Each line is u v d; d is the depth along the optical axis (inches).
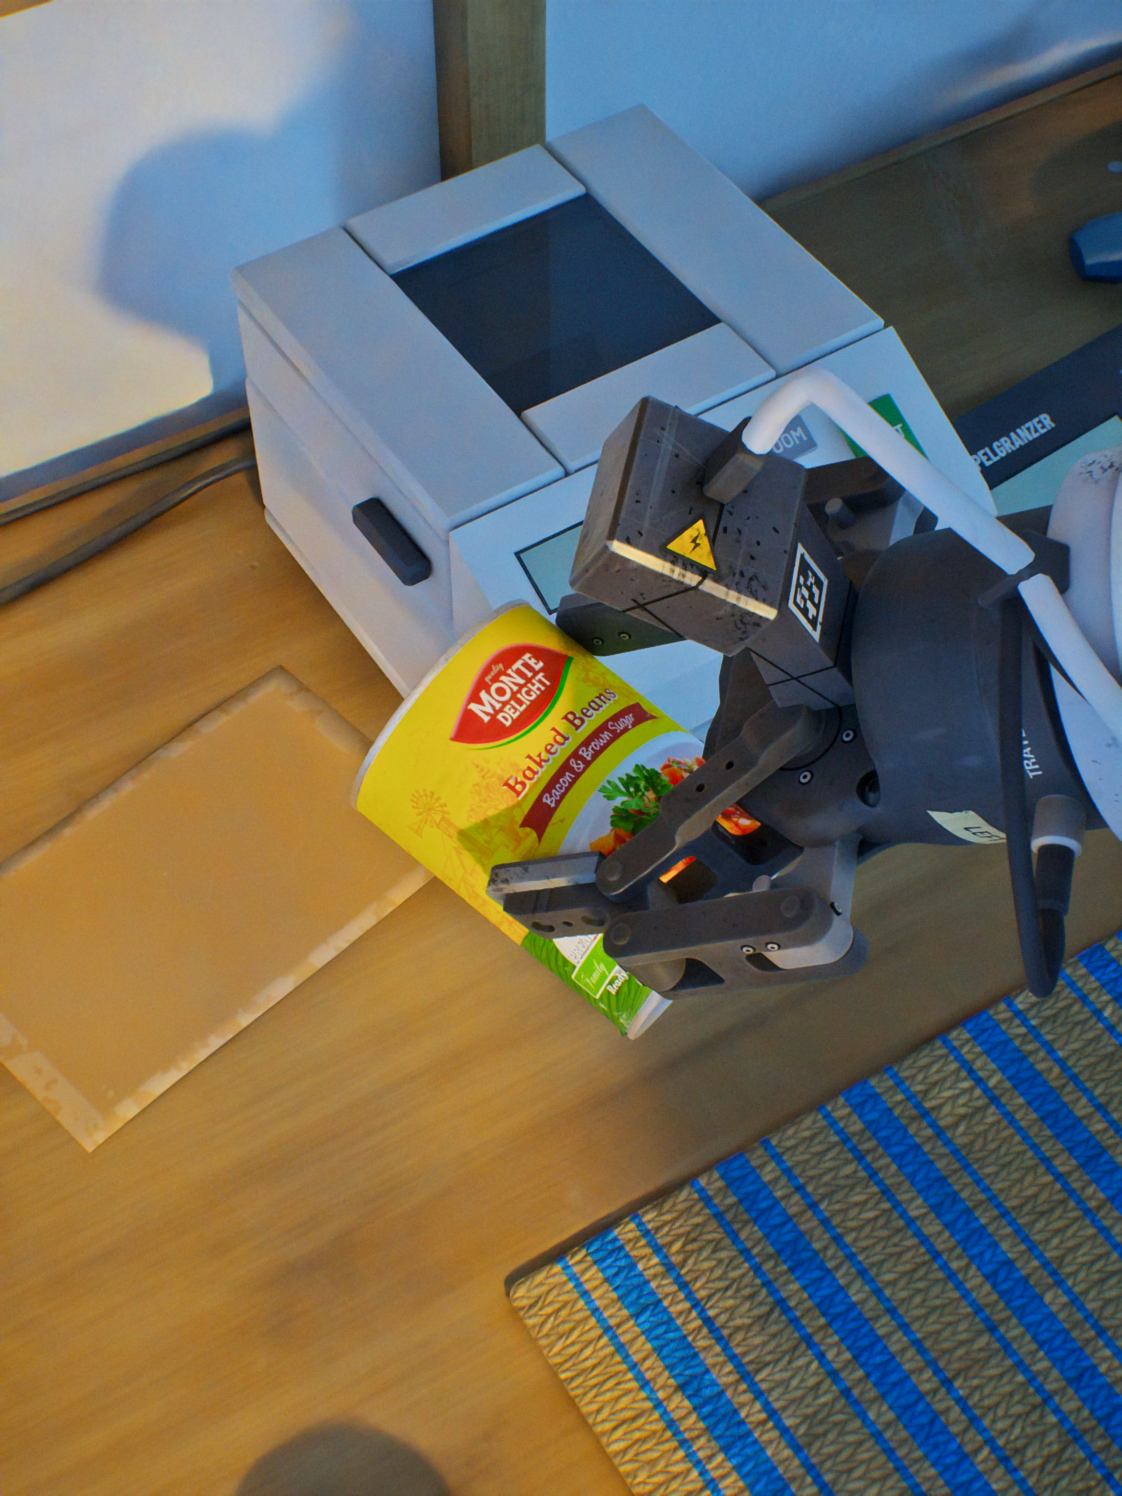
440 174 38.50
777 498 19.00
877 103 43.39
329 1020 31.30
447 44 35.69
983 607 18.74
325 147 36.68
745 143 42.16
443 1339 28.48
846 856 20.14
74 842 33.08
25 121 33.19
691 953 20.16
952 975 31.87
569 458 30.01
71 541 36.76
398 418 30.47
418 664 33.03
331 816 33.42
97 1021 31.21
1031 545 17.77
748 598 18.46
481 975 31.78
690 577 18.32
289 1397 27.99
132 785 33.71
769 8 39.92
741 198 33.41
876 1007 31.53
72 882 32.64
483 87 35.99
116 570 36.38
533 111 36.96
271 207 36.98
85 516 37.10
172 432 39.48
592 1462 27.53
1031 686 18.40
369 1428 27.76
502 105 36.49
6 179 33.75
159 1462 27.47
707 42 39.69
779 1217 29.42
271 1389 28.05
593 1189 29.77
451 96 36.44
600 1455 27.59
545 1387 28.11
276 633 35.60
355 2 34.89
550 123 39.04
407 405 30.63
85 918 32.27
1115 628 17.42
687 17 38.98
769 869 21.38
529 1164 29.98
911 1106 30.44
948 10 42.56
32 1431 27.69
